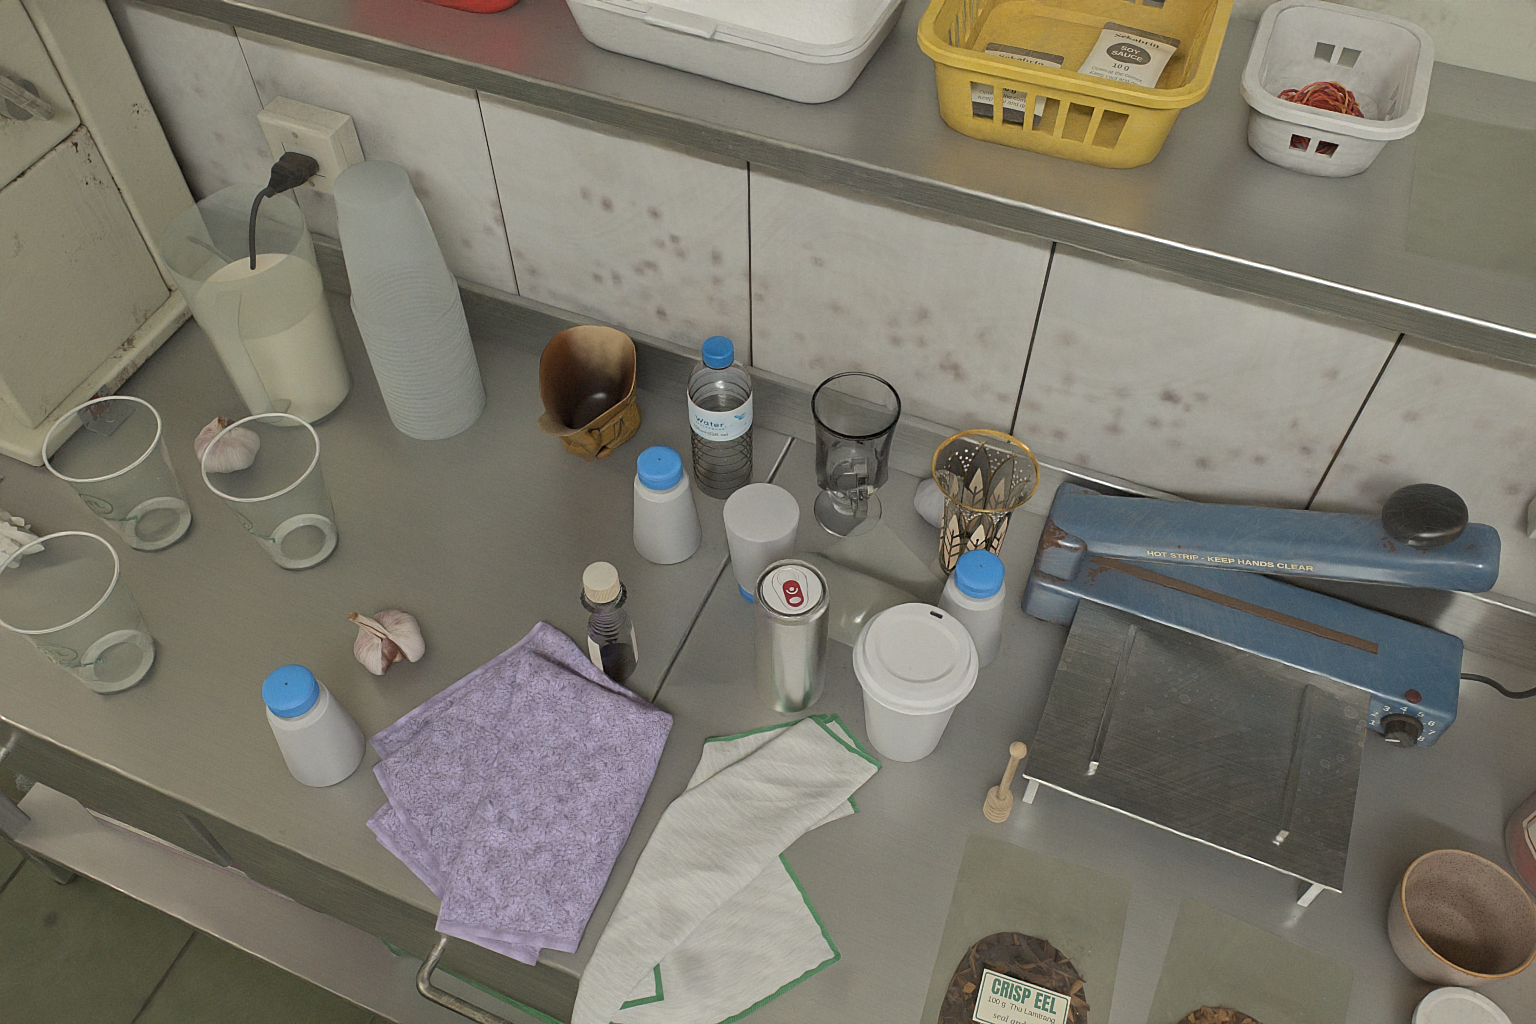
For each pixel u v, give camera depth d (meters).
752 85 0.714
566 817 0.955
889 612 0.950
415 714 1.037
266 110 1.155
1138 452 1.076
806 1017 0.894
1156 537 0.984
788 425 1.212
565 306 1.236
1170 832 0.977
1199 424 1.026
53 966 1.770
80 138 1.140
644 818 0.986
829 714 1.041
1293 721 0.968
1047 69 0.632
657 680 1.061
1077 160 0.679
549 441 1.222
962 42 0.716
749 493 1.042
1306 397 0.963
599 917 0.938
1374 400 0.940
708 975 0.909
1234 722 0.968
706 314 1.163
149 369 1.282
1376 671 0.997
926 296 1.040
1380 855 0.965
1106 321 0.985
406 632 1.046
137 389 1.266
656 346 1.203
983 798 0.995
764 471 1.198
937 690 0.910
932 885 0.952
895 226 0.998
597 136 1.053
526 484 1.190
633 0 0.696
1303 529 0.939
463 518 1.165
